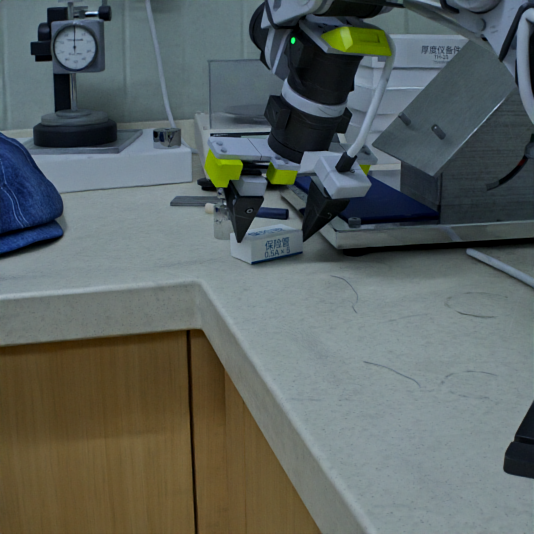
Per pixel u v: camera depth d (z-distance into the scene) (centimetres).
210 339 76.1
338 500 45.3
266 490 71.9
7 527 83.2
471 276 79.3
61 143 116.0
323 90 74.1
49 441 82.1
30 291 75.9
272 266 82.6
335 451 48.8
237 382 66.9
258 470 74.2
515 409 53.3
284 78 79.5
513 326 67.1
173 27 139.8
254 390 61.7
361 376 58.6
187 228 96.2
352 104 135.8
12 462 81.6
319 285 77.2
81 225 97.9
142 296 78.1
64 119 116.3
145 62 140.1
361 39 69.9
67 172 113.5
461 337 65.1
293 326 67.7
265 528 73.4
